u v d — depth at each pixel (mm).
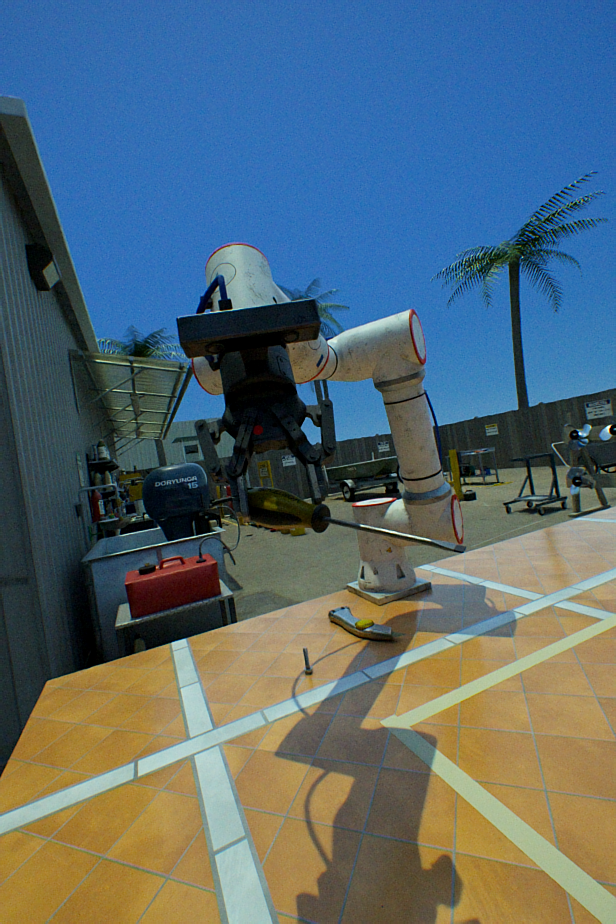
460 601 889
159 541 3644
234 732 564
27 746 610
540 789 399
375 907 319
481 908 307
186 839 407
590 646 633
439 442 935
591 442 9700
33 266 2928
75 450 3801
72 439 3737
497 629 736
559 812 372
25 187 2673
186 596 2245
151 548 2611
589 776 405
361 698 595
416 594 973
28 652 1918
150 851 400
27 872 399
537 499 5685
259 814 423
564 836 350
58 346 3765
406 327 808
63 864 401
